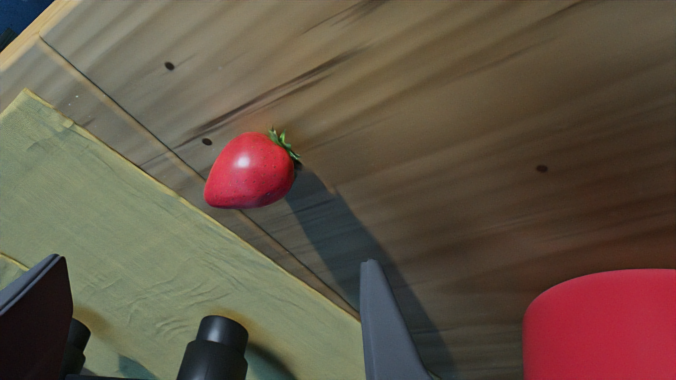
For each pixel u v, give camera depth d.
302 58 0.176
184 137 0.217
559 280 0.200
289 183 0.185
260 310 0.277
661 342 0.166
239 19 0.174
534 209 0.183
